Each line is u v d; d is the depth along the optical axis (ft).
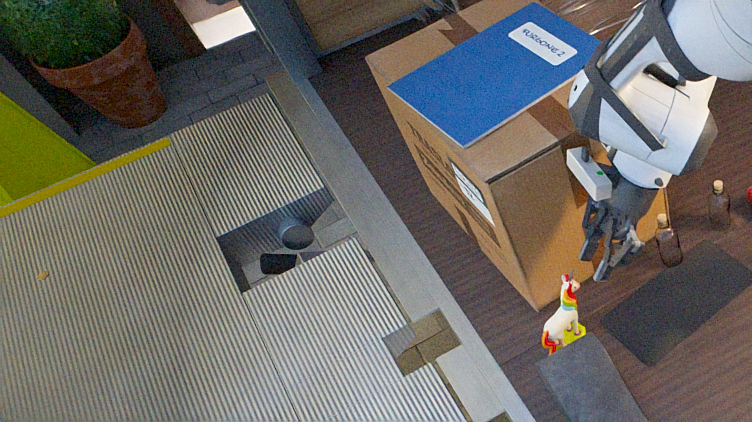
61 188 5.027
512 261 3.895
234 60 10.576
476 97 3.661
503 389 3.935
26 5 8.260
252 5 4.991
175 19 10.230
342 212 8.785
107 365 4.194
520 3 4.110
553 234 3.874
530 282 4.000
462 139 3.500
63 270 4.615
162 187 4.969
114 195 4.957
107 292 4.492
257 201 4.837
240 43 10.794
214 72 10.452
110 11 8.859
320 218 8.755
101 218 4.845
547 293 4.153
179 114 9.991
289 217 4.881
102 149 9.699
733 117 4.978
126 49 9.086
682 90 2.962
